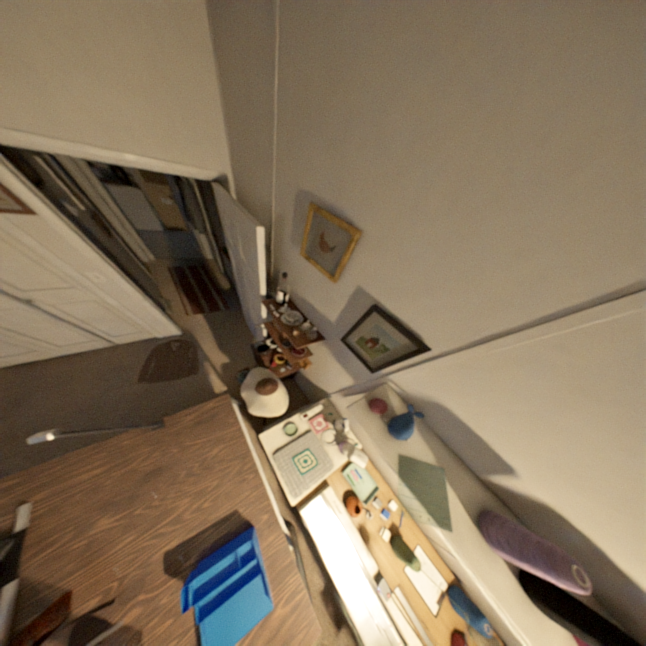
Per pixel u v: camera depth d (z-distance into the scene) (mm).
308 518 935
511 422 413
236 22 563
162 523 789
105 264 1200
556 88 214
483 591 693
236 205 865
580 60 198
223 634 650
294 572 784
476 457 532
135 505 806
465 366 443
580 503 372
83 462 857
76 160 1886
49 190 1147
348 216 534
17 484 769
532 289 299
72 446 1368
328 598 1171
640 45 174
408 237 422
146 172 3073
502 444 452
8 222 861
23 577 636
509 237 295
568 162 228
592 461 330
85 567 677
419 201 374
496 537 430
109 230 1790
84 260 1135
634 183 202
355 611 774
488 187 290
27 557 663
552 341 306
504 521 447
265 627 680
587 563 410
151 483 862
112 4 574
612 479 319
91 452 885
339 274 653
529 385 357
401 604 838
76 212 1311
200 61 724
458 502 496
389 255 481
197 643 630
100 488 815
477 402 458
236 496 901
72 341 1662
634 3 169
